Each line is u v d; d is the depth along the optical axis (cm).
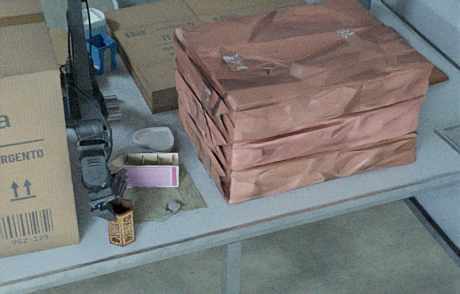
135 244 212.2
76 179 232.4
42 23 196.5
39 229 205.0
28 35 191.9
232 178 219.3
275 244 305.8
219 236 216.5
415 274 294.7
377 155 233.4
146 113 258.8
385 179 235.2
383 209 322.5
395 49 228.0
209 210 223.3
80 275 208.9
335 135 222.6
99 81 272.8
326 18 241.3
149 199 226.0
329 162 228.3
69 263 206.2
